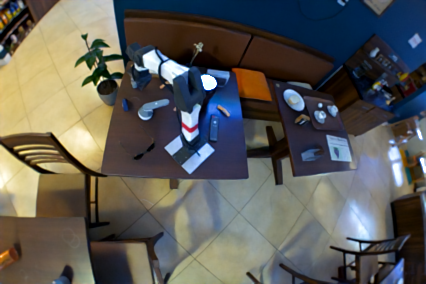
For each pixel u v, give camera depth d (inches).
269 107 63.55
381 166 98.48
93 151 56.95
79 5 87.60
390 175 99.11
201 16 44.65
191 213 58.08
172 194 59.02
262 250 58.24
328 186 77.06
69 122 57.95
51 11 79.91
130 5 38.78
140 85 28.52
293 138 43.70
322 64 59.07
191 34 47.96
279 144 64.99
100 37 78.55
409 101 83.60
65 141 54.91
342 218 72.15
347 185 80.99
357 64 60.07
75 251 22.41
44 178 33.84
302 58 57.17
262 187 68.22
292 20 46.05
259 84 58.71
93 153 56.69
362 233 71.86
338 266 61.41
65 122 57.43
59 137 54.65
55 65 65.14
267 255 57.81
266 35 50.87
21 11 52.58
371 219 77.25
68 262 21.10
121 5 38.07
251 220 62.00
